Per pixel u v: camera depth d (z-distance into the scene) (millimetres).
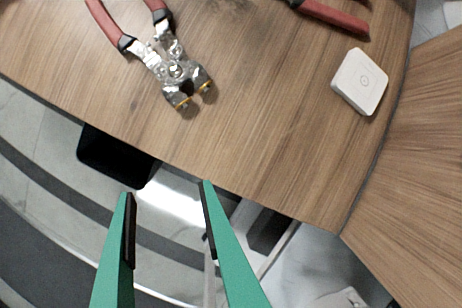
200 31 261
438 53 206
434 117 195
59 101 255
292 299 435
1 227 962
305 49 273
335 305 408
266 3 262
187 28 259
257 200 289
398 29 279
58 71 250
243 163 283
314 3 247
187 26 259
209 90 270
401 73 287
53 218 994
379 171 276
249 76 272
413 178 202
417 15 388
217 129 276
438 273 115
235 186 285
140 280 1067
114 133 267
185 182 1027
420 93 235
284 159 286
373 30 276
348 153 292
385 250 195
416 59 261
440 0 387
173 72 246
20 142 933
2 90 883
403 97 275
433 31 395
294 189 291
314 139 286
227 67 269
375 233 227
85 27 246
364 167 296
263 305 56
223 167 281
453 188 139
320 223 300
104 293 57
